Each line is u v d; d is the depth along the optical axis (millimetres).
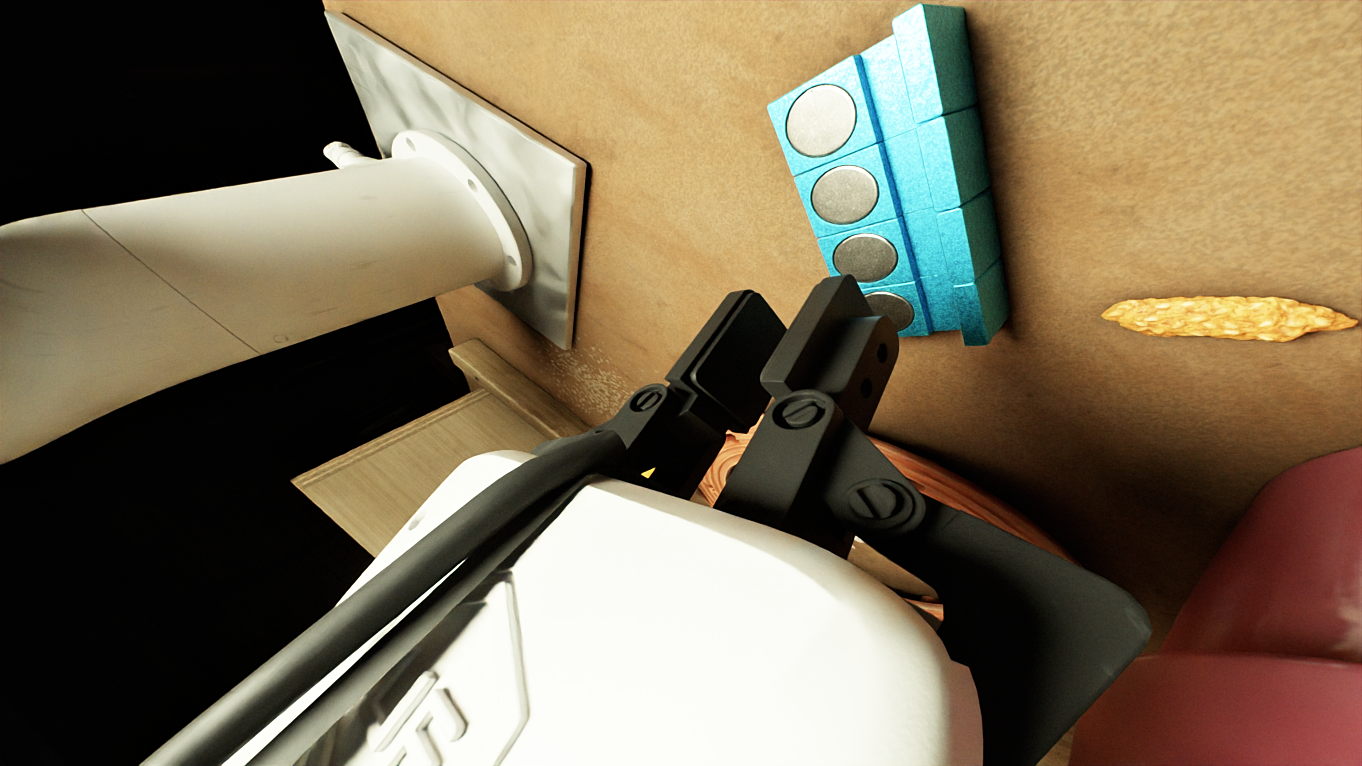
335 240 208
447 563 57
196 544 2502
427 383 3380
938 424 183
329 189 211
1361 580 74
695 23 130
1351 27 71
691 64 139
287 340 223
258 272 192
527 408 480
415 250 232
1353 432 106
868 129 111
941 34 88
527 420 503
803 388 81
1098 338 125
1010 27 93
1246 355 108
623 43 148
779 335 117
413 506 435
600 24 148
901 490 58
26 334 161
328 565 2618
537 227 246
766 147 144
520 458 84
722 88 139
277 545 2602
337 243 209
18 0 3705
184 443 2495
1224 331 101
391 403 3089
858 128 112
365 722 52
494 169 231
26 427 172
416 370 3350
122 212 176
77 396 176
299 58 1575
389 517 424
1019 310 132
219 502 2638
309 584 2544
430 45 206
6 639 2112
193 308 182
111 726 2056
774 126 124
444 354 3091
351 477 434
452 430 488
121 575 2346
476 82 205
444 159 237
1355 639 67
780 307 190
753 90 133
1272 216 90
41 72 3470
